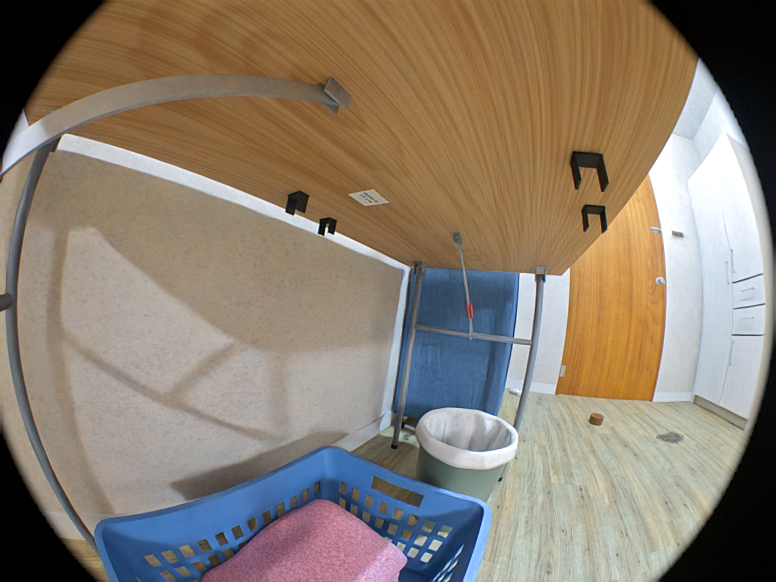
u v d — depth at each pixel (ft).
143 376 0.828
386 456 2.476
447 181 0.934
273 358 1.619
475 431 1.894
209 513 0.620
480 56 0.321
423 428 1.603
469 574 0.449
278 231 1.575
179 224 0.983
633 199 3.813
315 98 0.442
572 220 0.957
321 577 0.484
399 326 3.314
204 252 1.139
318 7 0.232
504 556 0.894
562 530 0.953
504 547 0.991
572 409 3.747
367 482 1.247
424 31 0.288
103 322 0.642
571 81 0.279
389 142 0.730
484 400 2.675
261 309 1.516
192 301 1.100
